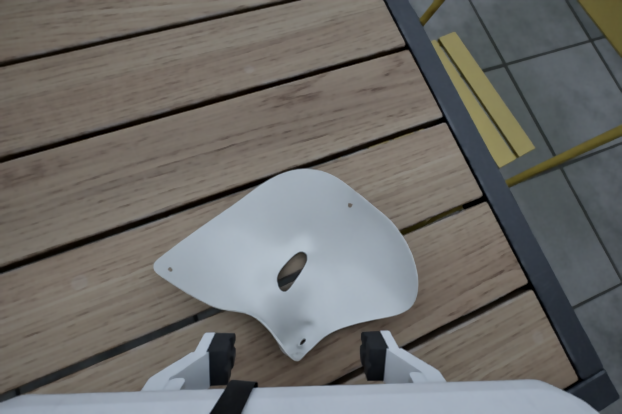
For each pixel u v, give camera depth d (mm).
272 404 89
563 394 99
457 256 266
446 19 1266
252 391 95
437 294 256
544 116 1213
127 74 266
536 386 102
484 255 269
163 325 226
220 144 262
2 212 229
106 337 219
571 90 1261
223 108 270
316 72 295
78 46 270
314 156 270
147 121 267
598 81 1291
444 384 102
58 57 262
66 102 254
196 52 280
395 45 309
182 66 275
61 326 218
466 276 262
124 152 250
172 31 281
